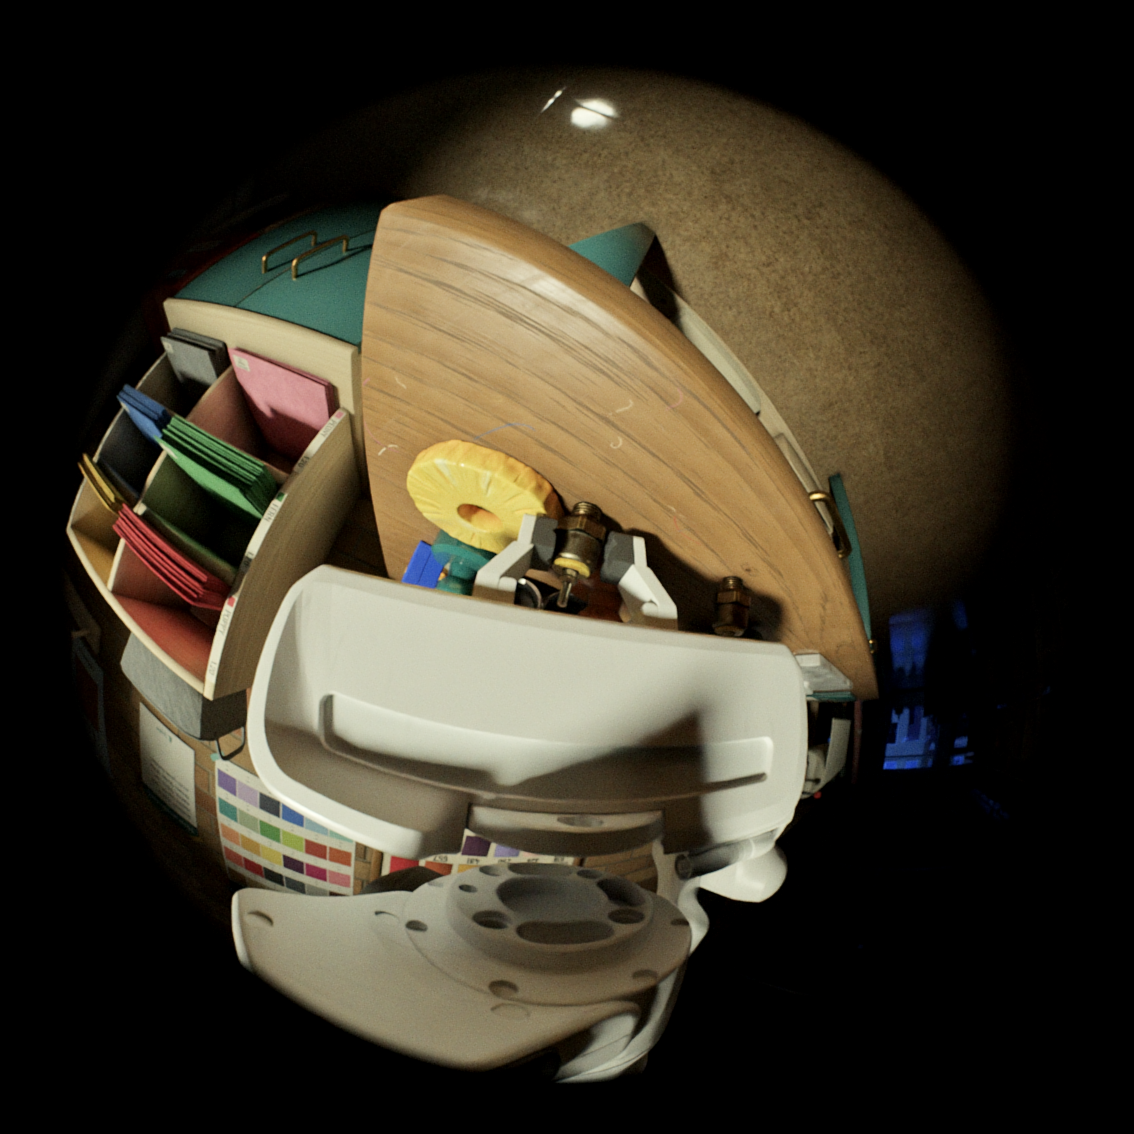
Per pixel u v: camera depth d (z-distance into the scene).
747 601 0.149
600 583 0.169
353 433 0.360
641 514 0.133
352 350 0.223
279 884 0.189
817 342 0.510
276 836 0.256
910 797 2.928
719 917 0.818
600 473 0.115
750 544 0.127
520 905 0.054
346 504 0.477
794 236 0.268
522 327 0.064
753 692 0.087
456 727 0.065
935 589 1.105
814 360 0.565
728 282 0.482
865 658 0.236
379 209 0.253
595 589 0.178
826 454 0.841
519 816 0.053
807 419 0.760
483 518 0.164
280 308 0.168
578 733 0.071
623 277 0.143
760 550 0.129
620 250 0.172
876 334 0.363
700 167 0.195
